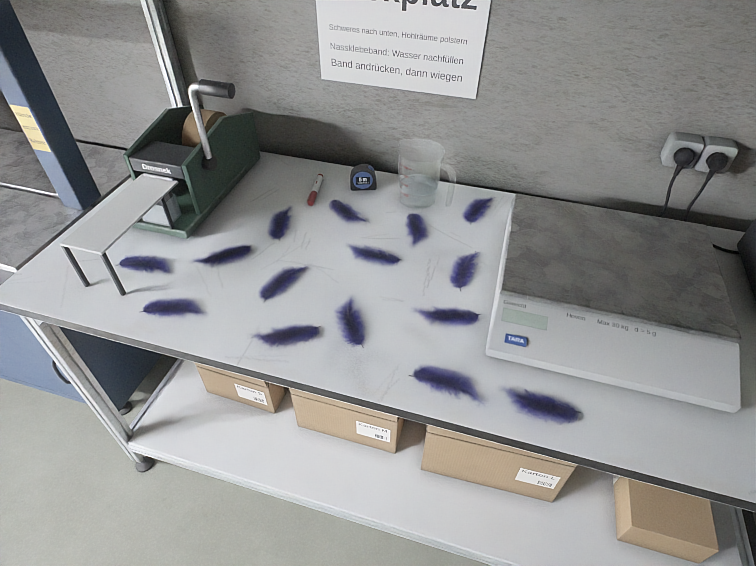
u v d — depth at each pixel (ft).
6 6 3.505
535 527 4.438
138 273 3.583
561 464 4.086
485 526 4.441
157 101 4.990
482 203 4.238
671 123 3.737
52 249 3.767
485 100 4.025
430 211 4.166
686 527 4.109
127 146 5.542
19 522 5.042
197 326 3.224
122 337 3.178
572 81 3.735
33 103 3.855
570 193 4.375
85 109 5.343
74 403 6.049
